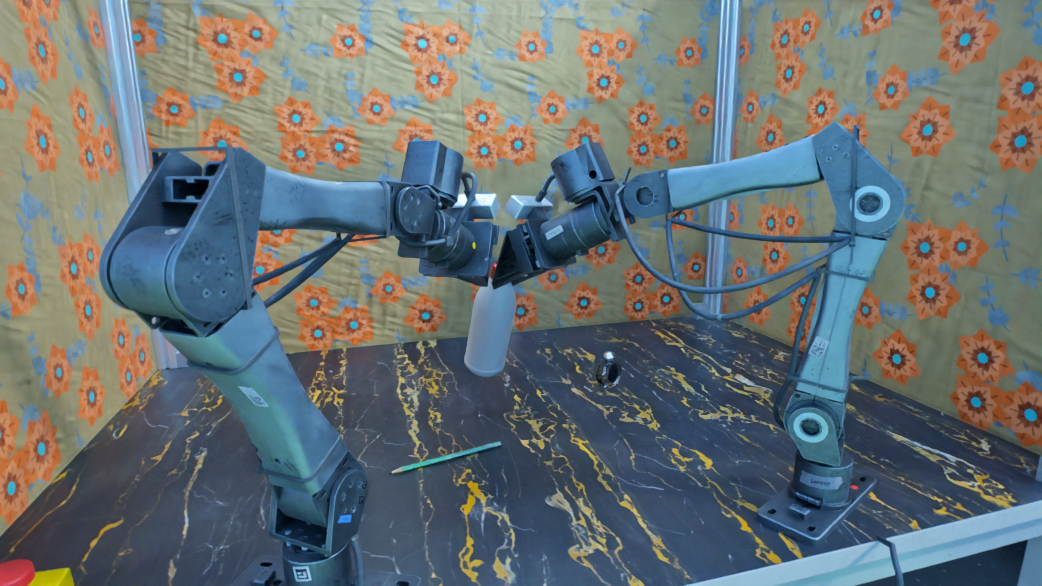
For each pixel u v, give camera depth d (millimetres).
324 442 527
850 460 707
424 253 680
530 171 1402
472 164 1363
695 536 675
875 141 1072
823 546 652
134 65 1134
